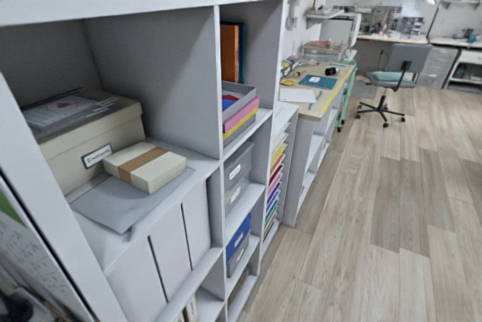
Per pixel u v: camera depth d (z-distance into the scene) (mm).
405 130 3128
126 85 669
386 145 2827
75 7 256
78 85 673
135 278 529
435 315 1370
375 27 4735
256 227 1281
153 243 551
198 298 1049
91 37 642
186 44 521
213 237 839
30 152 255
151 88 631
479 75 4432
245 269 1457
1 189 254
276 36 777
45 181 276
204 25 481
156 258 577
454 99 4013
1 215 321
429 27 4489
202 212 719
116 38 603
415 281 1527
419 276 1554
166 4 356
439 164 2539
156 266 601
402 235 1808
